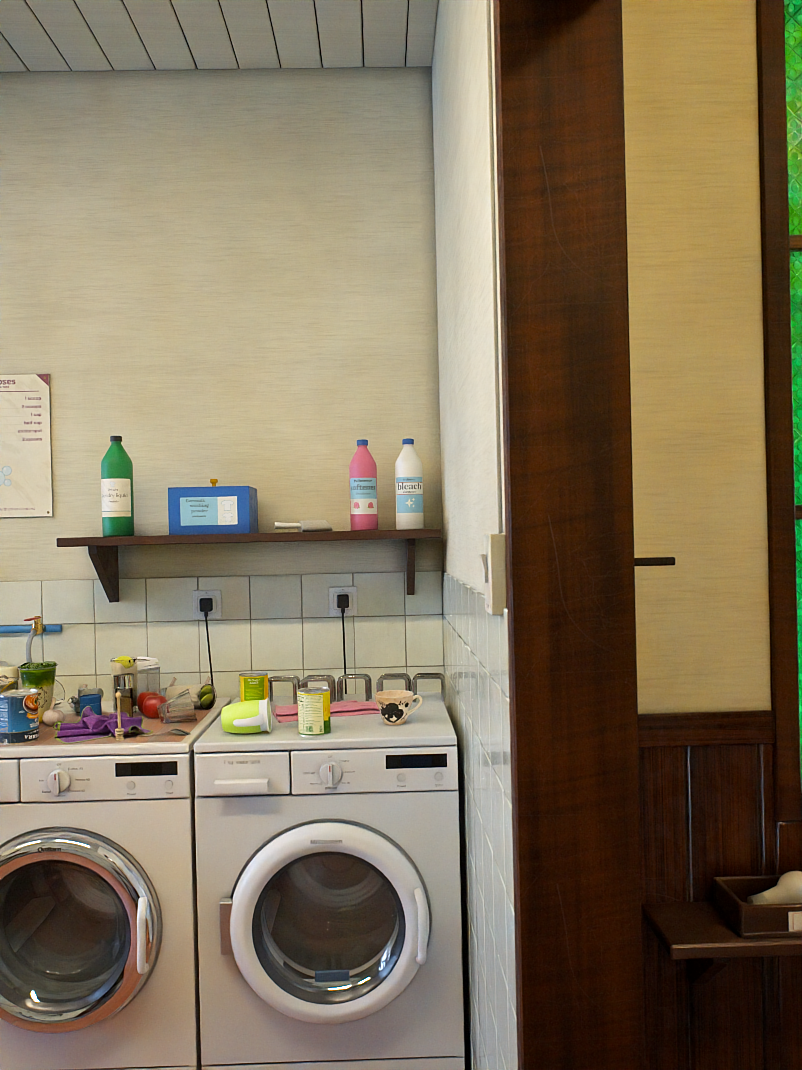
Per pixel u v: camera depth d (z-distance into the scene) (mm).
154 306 2538
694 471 1313
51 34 2342
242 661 2542
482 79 1398
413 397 2554
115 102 2533
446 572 2432
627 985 1163
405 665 2551
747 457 1315
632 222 1310
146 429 2539
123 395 2537
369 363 2551
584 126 1157
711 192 1312
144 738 1999
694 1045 1312
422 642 2552
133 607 2534
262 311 2544
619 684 1161
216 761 1939
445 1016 1956
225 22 2312
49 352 2532
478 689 1625
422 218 2552
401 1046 1954
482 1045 1705
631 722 1162
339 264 2548
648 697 1313
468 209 1650
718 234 1312
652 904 1305
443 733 1982
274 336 2545
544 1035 1161
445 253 2207
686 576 1313
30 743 1976
